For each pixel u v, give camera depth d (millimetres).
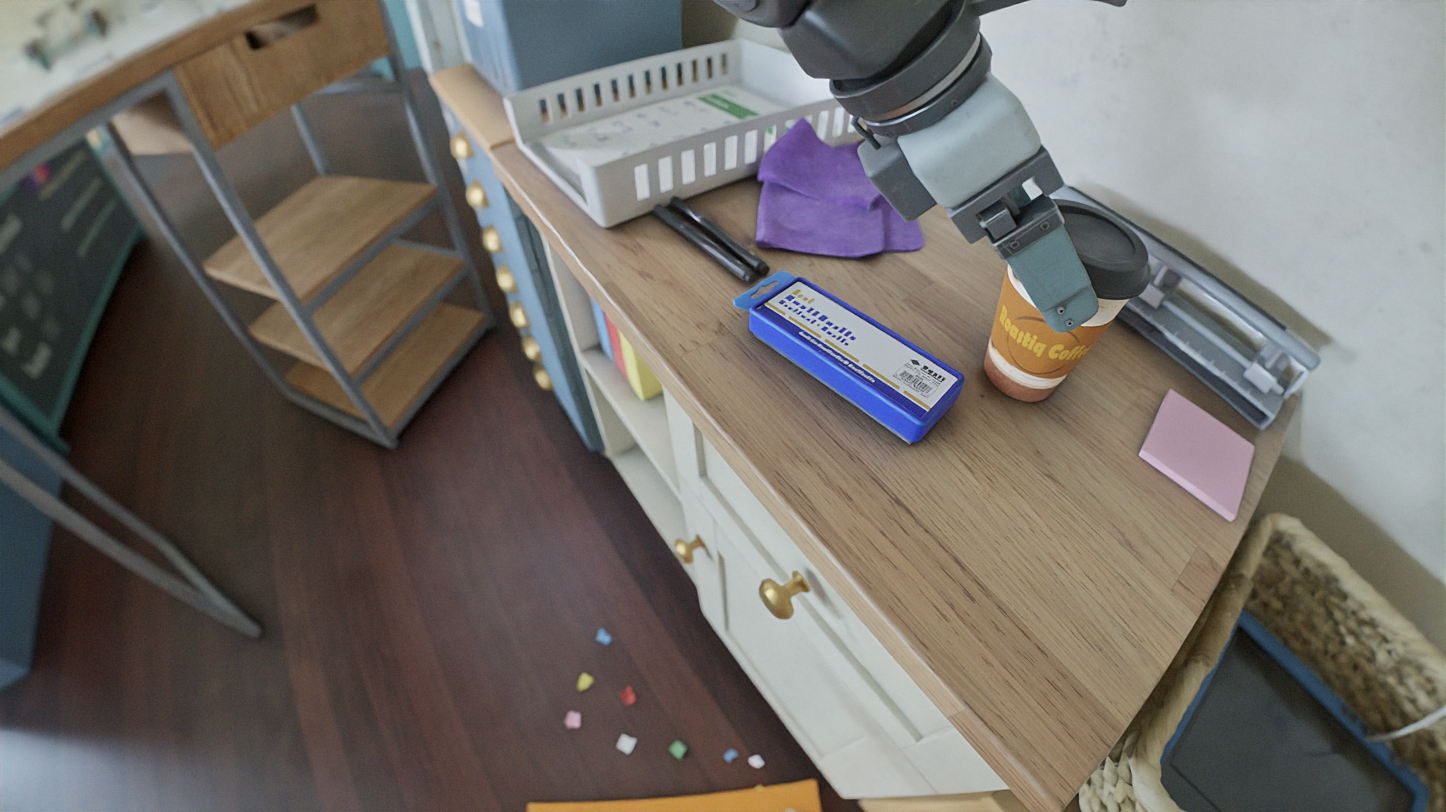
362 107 3066
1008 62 455
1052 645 232
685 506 612
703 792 768
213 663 833
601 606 987
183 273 1839
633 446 1130
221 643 864
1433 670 206
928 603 252
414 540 1066
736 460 324
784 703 744
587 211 484
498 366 1409
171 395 1346
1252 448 296
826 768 690
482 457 1214
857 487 298
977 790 289
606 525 1103
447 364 1357
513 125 571
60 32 2956
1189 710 283
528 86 647
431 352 1359
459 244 1283
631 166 442
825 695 522
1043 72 431
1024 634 237
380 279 1275
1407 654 224
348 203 1128
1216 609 266
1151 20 327
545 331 905
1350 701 267
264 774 708
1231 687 290
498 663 904
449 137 2516
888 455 311
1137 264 247
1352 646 262
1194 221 377
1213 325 365
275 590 961
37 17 2641
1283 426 315
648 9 662
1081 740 200
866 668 381
